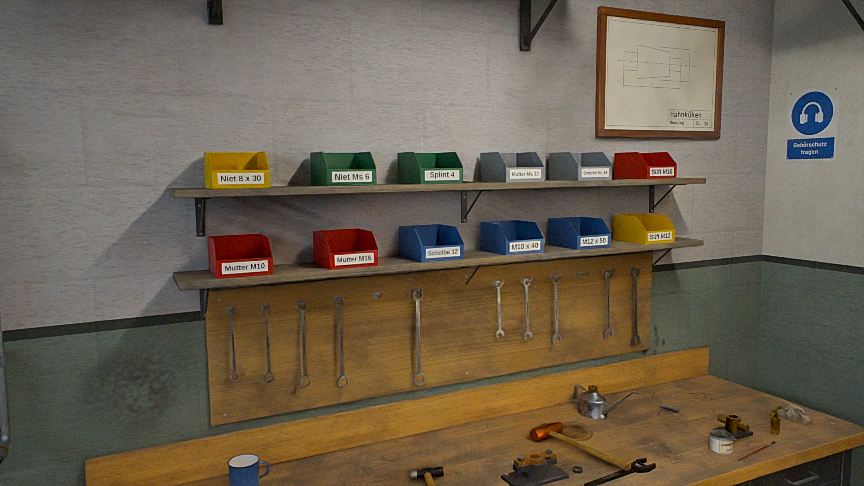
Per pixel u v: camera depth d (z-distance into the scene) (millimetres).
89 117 1724
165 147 1812
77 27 1693
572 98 2409
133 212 1792
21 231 1682
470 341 2296
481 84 2234
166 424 1884
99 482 1794
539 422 2308
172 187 1830
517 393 2391
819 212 2705
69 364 1760
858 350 2598
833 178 2645
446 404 2261
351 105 2037
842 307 2644
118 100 1750
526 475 1874
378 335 2136
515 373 2415
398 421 2184
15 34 1637
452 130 2202
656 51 2549
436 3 2131
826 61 2644
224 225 1902
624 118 2511
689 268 2762
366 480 1893
